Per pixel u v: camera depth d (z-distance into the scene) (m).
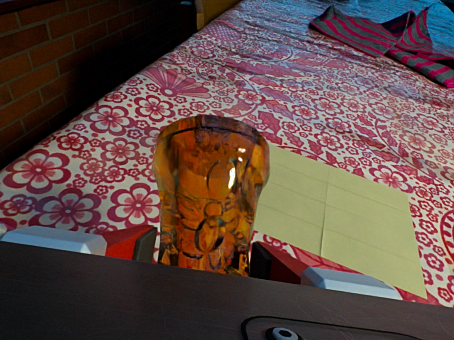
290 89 0.456
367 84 0.524
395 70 0.603
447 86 0.579
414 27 0.716
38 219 0.218
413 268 0.251
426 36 0.732
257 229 0.252
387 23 0.746
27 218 0.216
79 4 1.165
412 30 0.714
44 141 0.279
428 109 0.493
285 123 0.382
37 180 0.246
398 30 0.697
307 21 0.752
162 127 0.331
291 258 0.097
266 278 0.099
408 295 0.232
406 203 0.310
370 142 0.386
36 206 0.228
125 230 0.101
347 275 0.065
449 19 1.123
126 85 0.367
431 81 0.594
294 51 0.579
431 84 0.582
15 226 0.209
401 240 0.272
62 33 1.135
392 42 0.669
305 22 0.742
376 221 0.284
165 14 1.843
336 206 0.289
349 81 0.520
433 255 0.266
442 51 0.774
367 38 0.686
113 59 1.500
